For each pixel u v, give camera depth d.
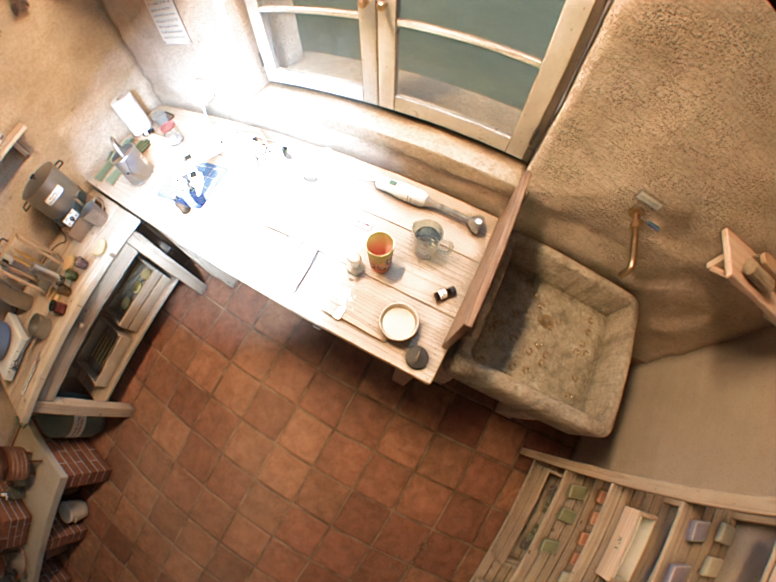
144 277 1.606
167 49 0.908
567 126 0.599
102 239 1.080
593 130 0.571
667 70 0.352
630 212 0.664
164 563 1.233
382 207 1.011
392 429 1.557
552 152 0.688
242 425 1.560
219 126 1.200
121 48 0.945
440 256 0.945
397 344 0.853
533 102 0.664
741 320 0.654
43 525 0.872
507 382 0.809
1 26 0.350
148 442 1.502
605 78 0.448
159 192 1.072
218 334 1.744
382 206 1.012
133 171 1.030
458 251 0.951
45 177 0.803
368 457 1.507
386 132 0.929
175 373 1.657
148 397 1.599
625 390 1.307
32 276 0.974
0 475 0.752
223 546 1.306
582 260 0.957
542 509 1.199
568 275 0.968
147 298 1.512
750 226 0.439
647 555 0.623
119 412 1.437
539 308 1.048
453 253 0.948
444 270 0.928
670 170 0.511
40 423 1.072
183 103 1.270
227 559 1.276
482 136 0.855
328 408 1.598
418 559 1.301
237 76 0.959
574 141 0.629
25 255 0.876
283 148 1.014
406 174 1.079
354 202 1.020
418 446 1.523
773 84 0.201
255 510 1.393
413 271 0.928
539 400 0.787
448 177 0.990
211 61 0.923
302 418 1.579
